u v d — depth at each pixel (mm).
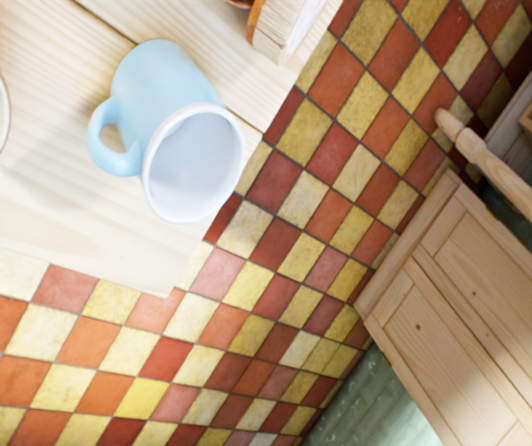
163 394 2040
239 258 1876
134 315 1760
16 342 1578
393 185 2108
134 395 1955
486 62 2021
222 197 452
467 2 1815
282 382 2412
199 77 430
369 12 1628
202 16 469
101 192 505
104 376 1830
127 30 443
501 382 1912
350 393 2668
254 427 2483
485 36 1946
